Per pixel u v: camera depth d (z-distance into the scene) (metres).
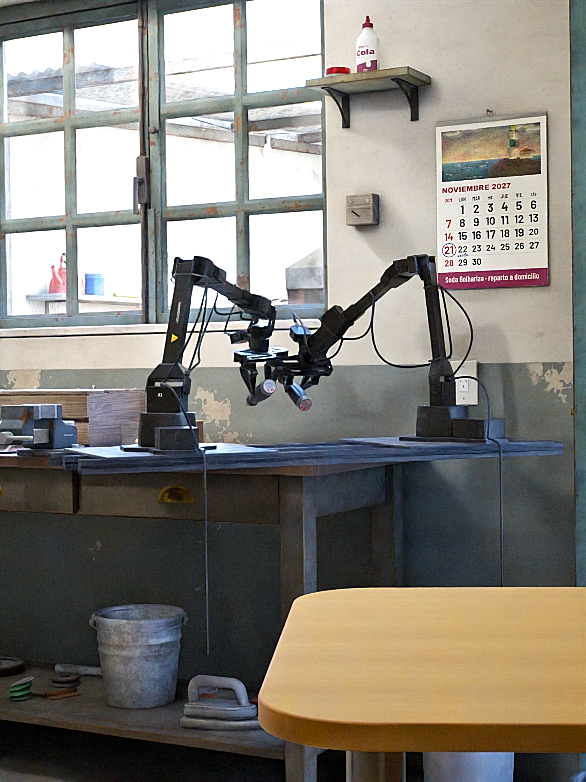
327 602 1.135
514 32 3.500
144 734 3.371
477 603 1.121
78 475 3.466
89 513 3.423
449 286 3.588
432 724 0.746
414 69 3.515
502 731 0.743
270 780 3.626
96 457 2.856
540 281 3.469
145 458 2.812
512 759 3.377
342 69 3.630
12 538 4.317
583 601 1.124
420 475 3.644
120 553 4.118
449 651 0.933
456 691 0.818
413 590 1.190
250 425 3.893
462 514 3.588
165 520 4.038
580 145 3.256
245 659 3.914
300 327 3.562
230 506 3.225
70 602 4.212
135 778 3.659
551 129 3.457
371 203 3.652
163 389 3.013
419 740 0.746
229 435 3.927
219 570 3.951
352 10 3.719
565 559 3.457
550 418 3.469
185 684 3.878
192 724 3.400
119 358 4.110
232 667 3.935
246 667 3.913
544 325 3.475
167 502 3.310
